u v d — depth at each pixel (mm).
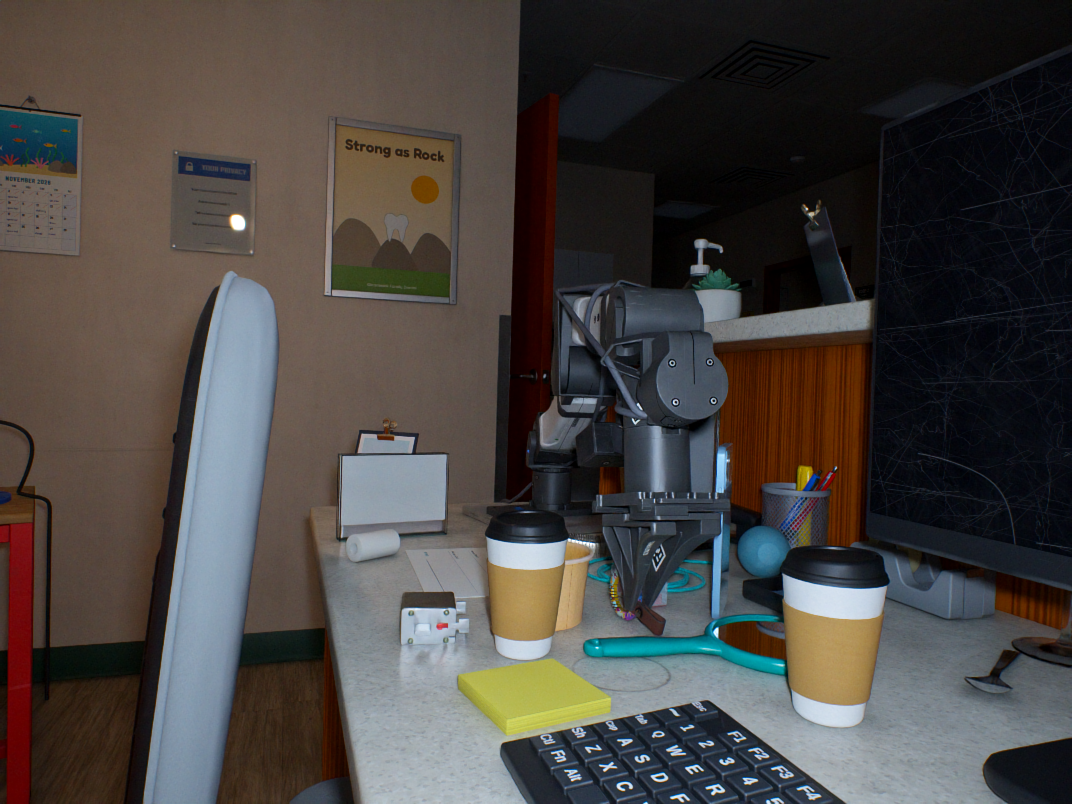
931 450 515
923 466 522
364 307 2535
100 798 1628
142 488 2326
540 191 2942
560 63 4173
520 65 4214
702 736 401
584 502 1218
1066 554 424
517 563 549
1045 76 442
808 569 459
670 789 351
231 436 436
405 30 2554
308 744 1906
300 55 2445
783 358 1074
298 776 1749
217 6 2359
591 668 549
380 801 365
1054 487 432
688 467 615
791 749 431
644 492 584
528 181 3035
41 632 2246
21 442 2216
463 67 2624
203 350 441
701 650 581
